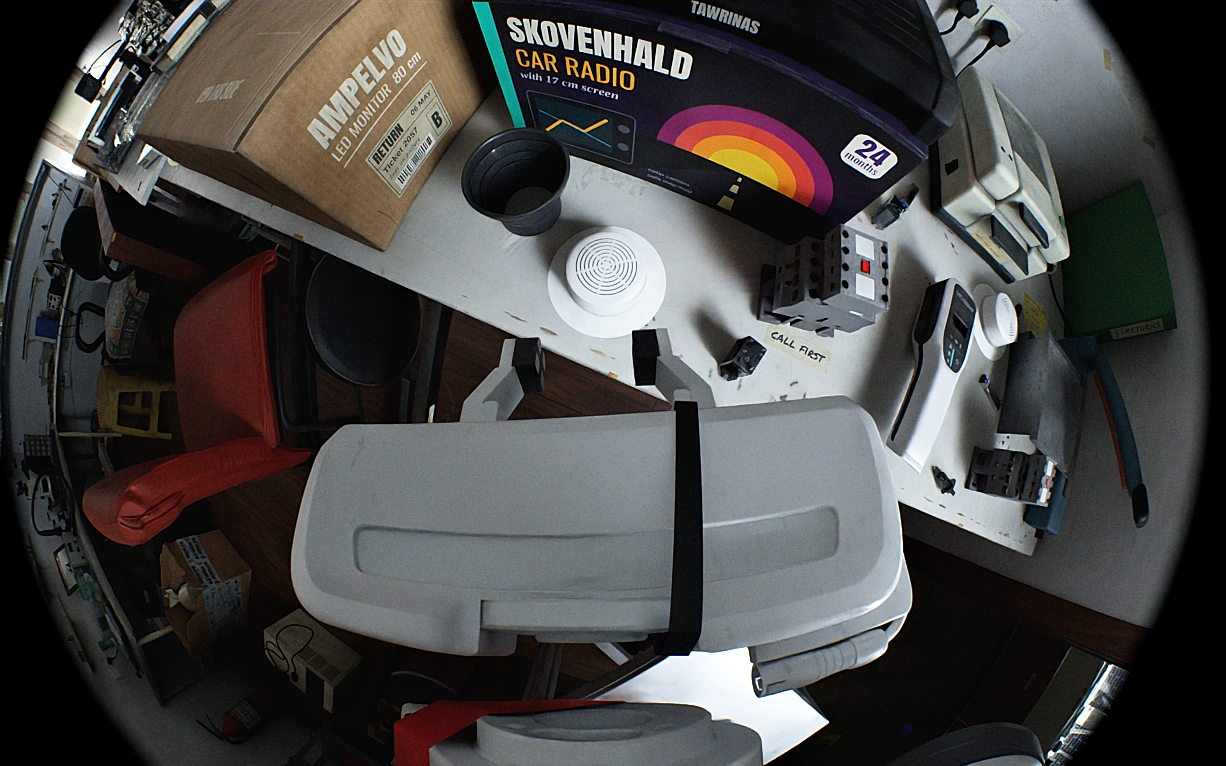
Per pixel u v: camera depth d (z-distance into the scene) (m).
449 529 0.097
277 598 1.026
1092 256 0.253
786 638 0.082
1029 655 0.608
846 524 0.089
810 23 0.132
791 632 0.074
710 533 0.096
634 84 0.233
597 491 0.104
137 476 0.260
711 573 0.088
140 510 0.233
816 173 0.239
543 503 0.102
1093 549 0.185
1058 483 0.264
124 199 0.581
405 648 1.014
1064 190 0.295
